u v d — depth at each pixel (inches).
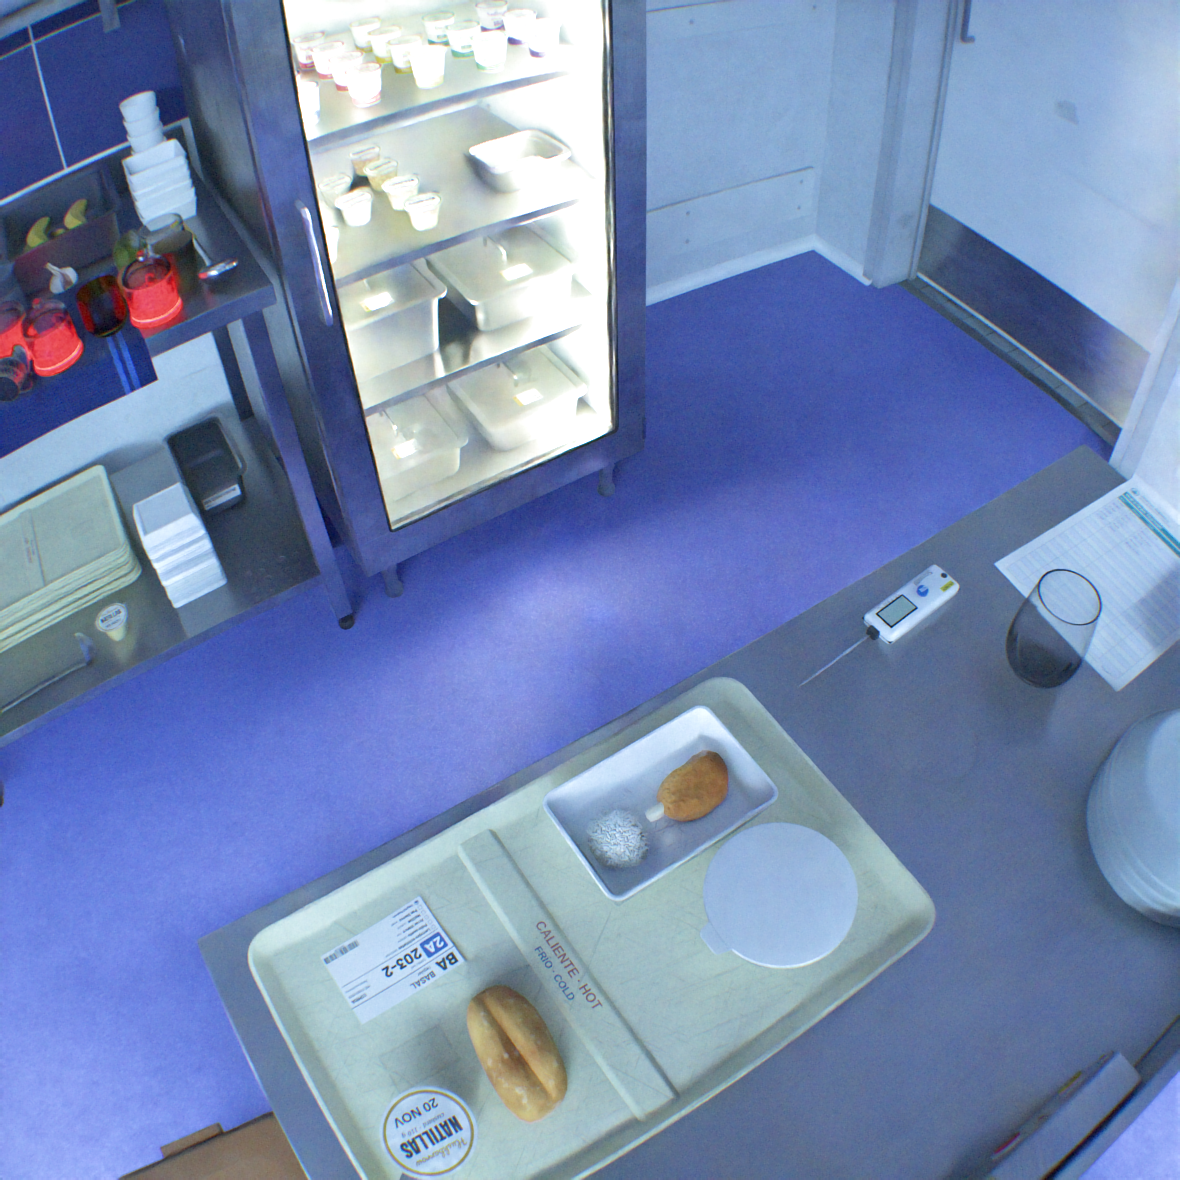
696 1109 27.70
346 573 89.41
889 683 37.70
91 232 60.13
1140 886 31.35
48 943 65.71
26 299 60.30
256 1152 39.56
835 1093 27.75
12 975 63.62
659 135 99.78
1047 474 45.18
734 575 88.04
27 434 53.19
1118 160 82.57
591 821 33.14
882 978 30.16
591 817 34.06
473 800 35.02
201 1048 61.26
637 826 33.11
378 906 32.23
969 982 29.78
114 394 55.43
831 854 30.09
